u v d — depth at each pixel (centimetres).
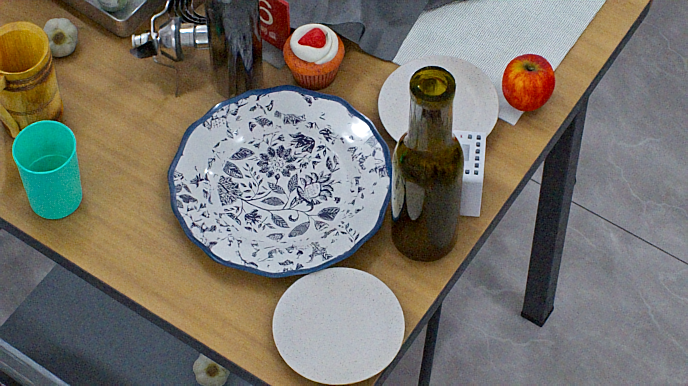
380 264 199.3
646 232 292.2
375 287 195.8
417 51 217.1
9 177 206.5
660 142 303.0
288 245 199.6
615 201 295.8
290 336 192.7
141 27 219.9
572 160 246.5
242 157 207.2
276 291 197.3
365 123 208.1
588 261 288.9
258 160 206.9
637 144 302.8
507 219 293.8
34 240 201.6
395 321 193.4
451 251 200.3
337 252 197.7
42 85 202.2
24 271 288.1
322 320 194.3
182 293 197.1
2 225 204.3
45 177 195.4
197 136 207.3
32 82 200.5
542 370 277.0
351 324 193.9
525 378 276.2
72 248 200.7
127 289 197.5
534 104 208.6
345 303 195.5
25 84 200.2
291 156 207.2
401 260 199.6
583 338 280.3
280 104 210.3
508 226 293.0
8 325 229.7
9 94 201.6
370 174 204.4
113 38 218.9
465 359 278.2
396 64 216.3
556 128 210.5
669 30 317.9
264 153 207.5
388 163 204.5
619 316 282.7
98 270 198.9
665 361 277.8
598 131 304.5
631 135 303.9
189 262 199.5
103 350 228.0
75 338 228.9
